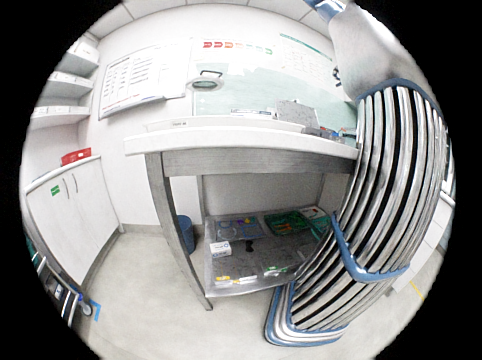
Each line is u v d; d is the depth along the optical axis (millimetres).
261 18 404
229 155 215
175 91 652
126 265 642
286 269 524
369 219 160
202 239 1094
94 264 445
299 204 1233
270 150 225
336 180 995
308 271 385
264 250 647
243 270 526
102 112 515
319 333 195
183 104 713
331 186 1066
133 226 976
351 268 163
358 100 181
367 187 184
